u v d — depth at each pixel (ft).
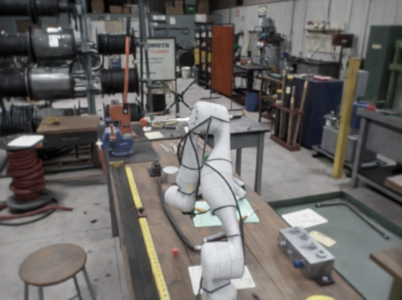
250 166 14.979
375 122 11.886
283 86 16.875
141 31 15.782
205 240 4.728
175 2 48.627
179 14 48.823
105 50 13.860
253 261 4.362
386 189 11.494
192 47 49.621
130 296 3.795
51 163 15.276
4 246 9.528
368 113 11.719
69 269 5.589
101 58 30.375
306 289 3.900
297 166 14.986
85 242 9.709
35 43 12.872
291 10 33.762
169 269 4.217
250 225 5.149
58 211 11.328
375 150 12.012
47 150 14.516
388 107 22.178
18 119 13.059
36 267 5.634
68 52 13.353
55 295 7.800
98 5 46.456
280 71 32.758
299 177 13.897
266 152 16.640
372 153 14.125
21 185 10.942
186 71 39.242
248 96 24.304
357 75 12.407
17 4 12.745
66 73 13.331
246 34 43.714
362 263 4.832
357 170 12.735
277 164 15.199
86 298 7.715
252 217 5.346
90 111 14.394
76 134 11.944
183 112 24.311
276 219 5.310
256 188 10.871
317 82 15.741
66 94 13.560
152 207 5.656
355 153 13.855
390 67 21.454
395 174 12.430
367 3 24.509
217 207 2.975
